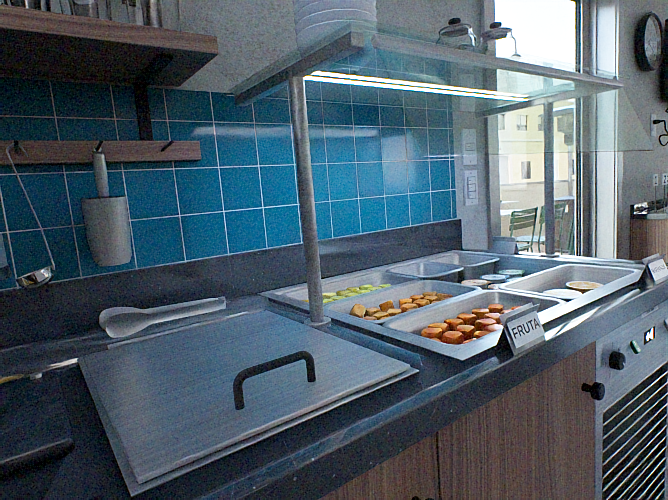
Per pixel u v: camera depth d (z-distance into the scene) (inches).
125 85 33.78
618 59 82.31
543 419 26.62
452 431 21.40
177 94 36.03
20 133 30.06
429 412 17.88
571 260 43.53
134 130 34.29
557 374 27.30
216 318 32.98
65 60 27.61
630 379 34.35
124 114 33.80
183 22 36.02
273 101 41.22
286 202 42.75
